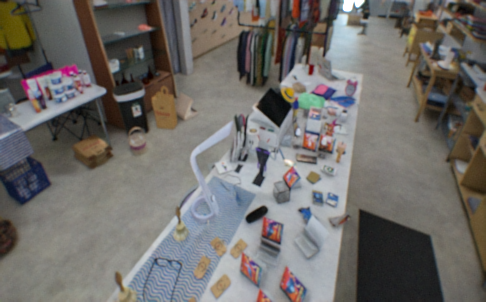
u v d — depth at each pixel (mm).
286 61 4502
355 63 6406
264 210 1296
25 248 2238
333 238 1199
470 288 1933
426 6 7348
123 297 935
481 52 3705
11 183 2504
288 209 1341
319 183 1501
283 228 1244
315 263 1099
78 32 3415
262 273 1023
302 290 923
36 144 3546
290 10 4260
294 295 952
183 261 1102
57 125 3666
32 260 2147
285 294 995
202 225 1256
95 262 2132
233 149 1645
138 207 2611
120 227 2414
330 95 2443
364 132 3766
